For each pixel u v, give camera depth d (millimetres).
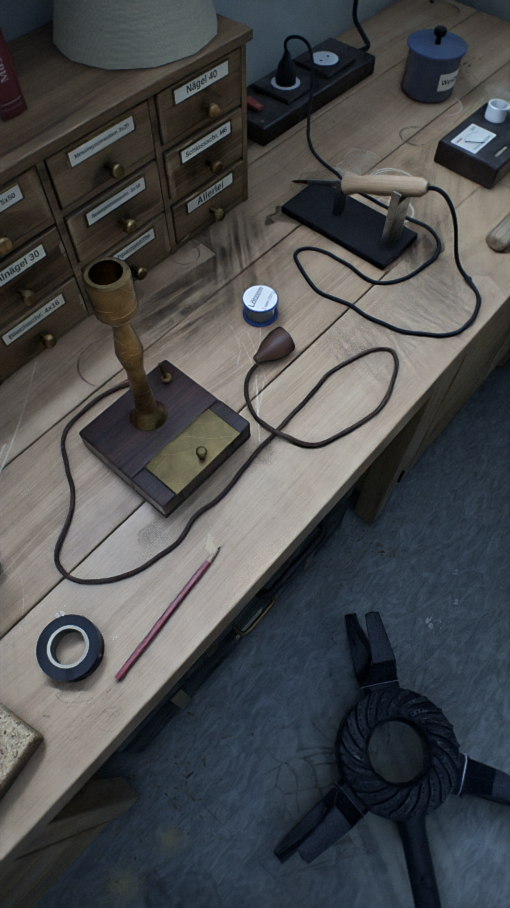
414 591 1458
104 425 654
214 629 581
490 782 1051
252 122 931
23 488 652
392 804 1080
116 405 667
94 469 663
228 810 1225
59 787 508
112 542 621
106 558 612
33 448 677
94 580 596
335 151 948
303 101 961
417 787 1104
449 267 819
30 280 654
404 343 752
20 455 672
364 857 1181
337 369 727
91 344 751
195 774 1259
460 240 846
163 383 682
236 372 729
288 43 1045
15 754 495
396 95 1032
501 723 1307
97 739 528
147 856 1182
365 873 1167
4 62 540
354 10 1099
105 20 591
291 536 625
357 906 1139
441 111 1008
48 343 708
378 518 1553
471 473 1618
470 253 833
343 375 727
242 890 1153
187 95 663
